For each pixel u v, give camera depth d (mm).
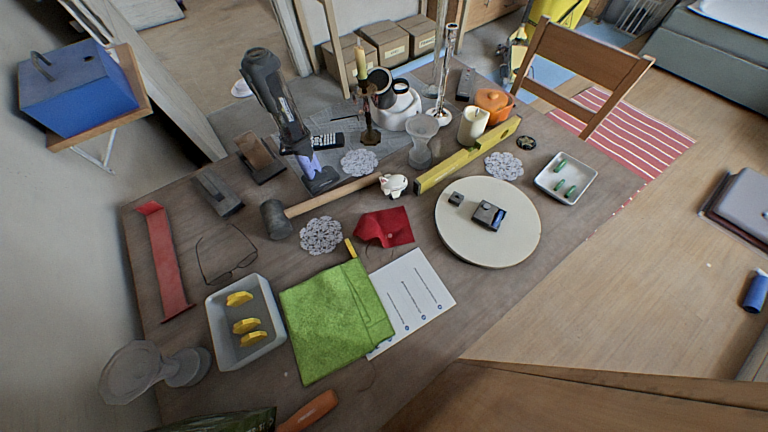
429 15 2481
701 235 1374
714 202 1445
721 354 1092
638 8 2663
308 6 1871
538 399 251
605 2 2537
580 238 589
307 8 1876
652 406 152
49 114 560
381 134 776
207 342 500
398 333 498
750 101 1783
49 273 441
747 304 1161
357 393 453
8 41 678
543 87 1004
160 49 2551
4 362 325
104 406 400
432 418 442
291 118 479
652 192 1521
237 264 550
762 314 1166
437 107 755
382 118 767
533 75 2060
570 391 225
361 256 582
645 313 1186
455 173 694
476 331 498
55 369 370
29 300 391
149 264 586
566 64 895
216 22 2806
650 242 1363
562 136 753
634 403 164
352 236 608
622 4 2411
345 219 632
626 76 781
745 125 1784
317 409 417
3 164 475
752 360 1055
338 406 444
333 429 428
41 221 482
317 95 2090
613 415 168
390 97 702
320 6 1917
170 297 537
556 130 766
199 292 551
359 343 487
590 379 223
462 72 890
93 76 580
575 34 826
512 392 306
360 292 535
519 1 2577
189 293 550
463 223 595
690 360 1086
